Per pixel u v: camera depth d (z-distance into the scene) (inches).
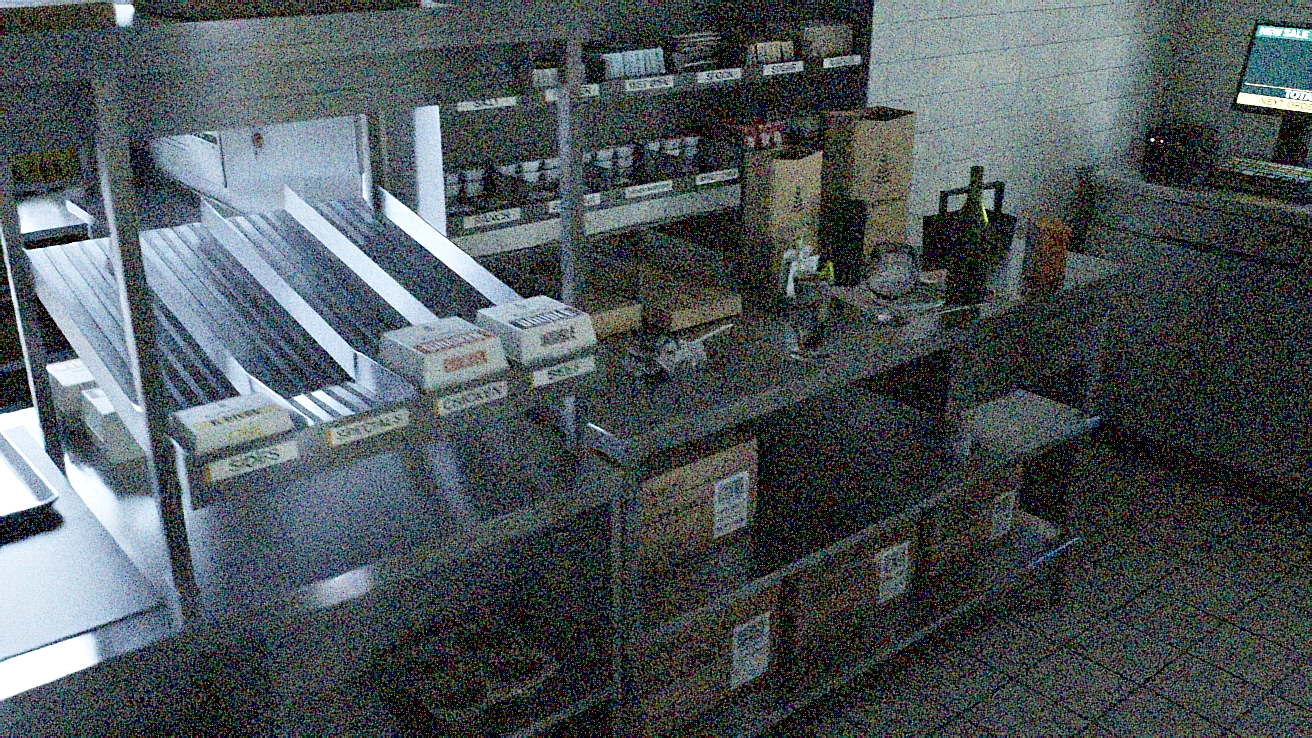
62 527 61.56
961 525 110.79
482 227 85.18
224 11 61.53
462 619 78.32
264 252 75.50
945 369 94.24
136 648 51.89
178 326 66.65
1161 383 144.15
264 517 62.97
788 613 98.18
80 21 57.13
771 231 98.80
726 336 89.48
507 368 63.06
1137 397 147.09
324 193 92.19
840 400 116.22
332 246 76.81
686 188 96.86
